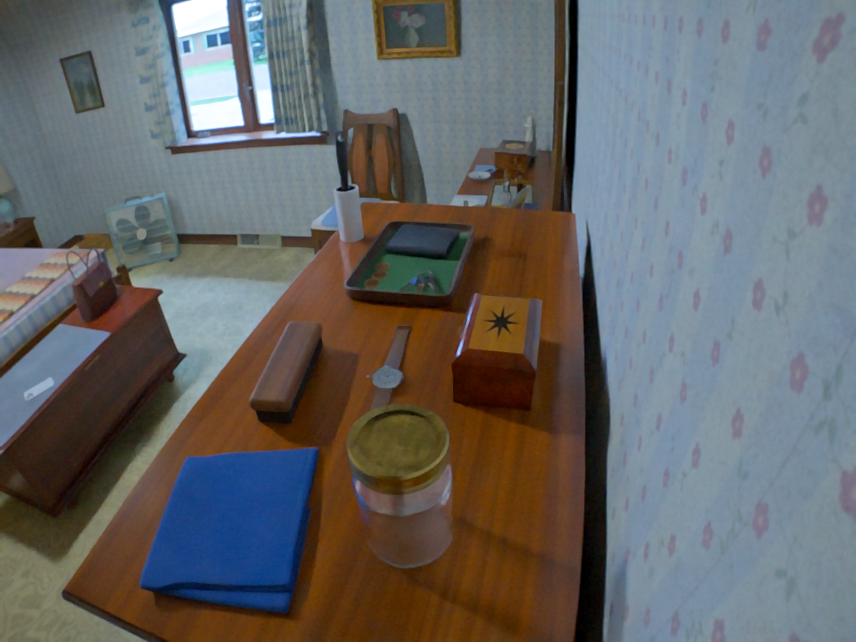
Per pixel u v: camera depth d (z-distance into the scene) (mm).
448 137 3038
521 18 2504
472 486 481
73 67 3227
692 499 226
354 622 367
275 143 3308
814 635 104
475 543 427
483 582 393
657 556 264
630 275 489
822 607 102
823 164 123
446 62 2763
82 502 1833
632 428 406
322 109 2970
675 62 301
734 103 198
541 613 363
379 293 754
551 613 362
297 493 472
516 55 2642
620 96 576
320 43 2843
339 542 434
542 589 382
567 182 2065
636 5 426
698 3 235
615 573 365
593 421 662
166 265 3693
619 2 535
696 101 260
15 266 2516
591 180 970
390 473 336
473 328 579
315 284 823
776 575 126
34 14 3038
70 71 3254
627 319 488
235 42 3051
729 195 213
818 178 126
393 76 2883
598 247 795
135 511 457
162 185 3743
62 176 3938
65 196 4071
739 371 191
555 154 1565
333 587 395
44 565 1557
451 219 1009
